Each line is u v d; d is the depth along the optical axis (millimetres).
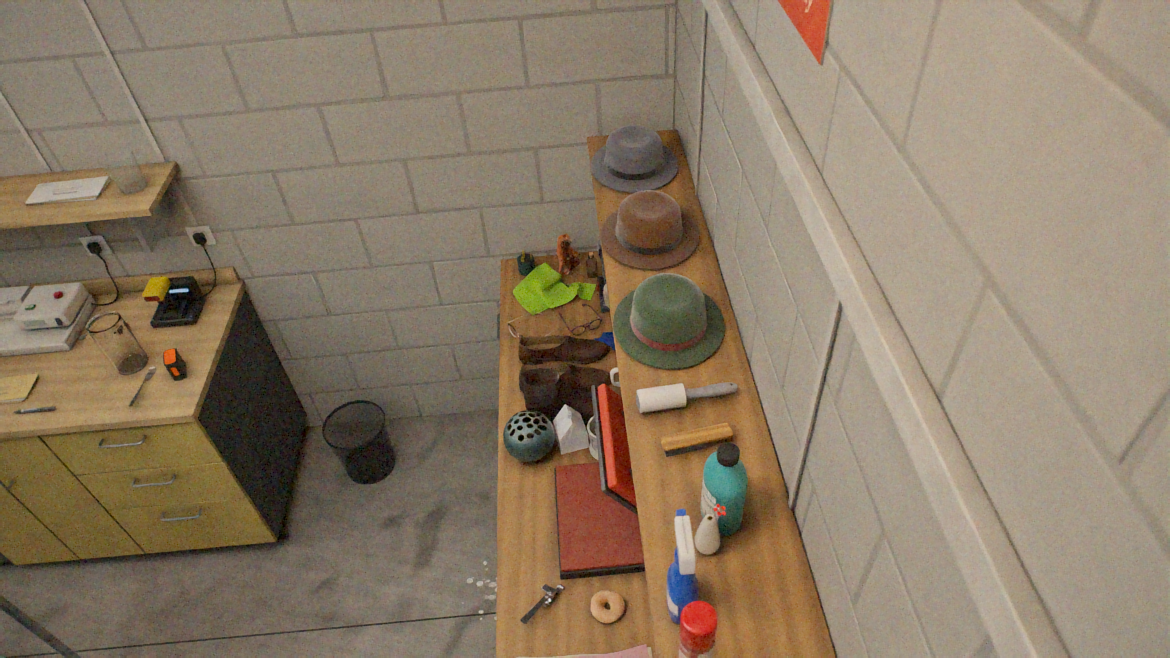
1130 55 507
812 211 1119
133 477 2664
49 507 2747
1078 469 604
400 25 2300
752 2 1455
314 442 3489
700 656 1162
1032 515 674
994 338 713
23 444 2497
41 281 2850
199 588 2994
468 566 3013
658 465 1585
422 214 2784
